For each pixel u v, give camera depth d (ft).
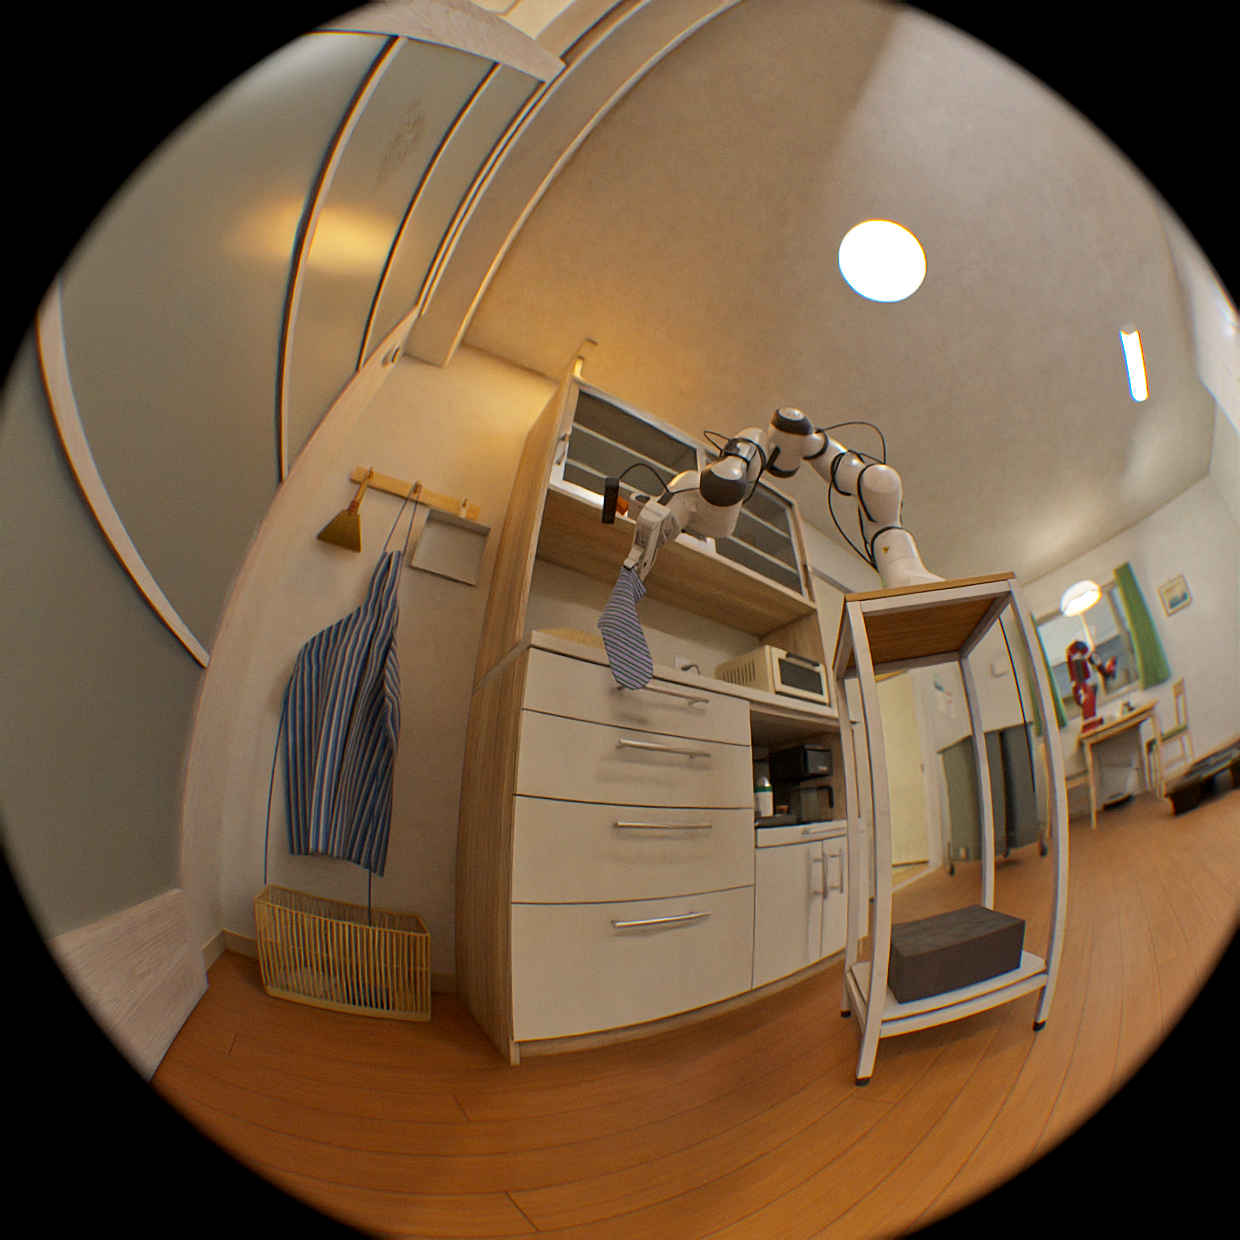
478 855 2.729
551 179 3.149
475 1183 0.426
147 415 0.626
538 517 3.652
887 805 1.868
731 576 5.080
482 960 2.261
